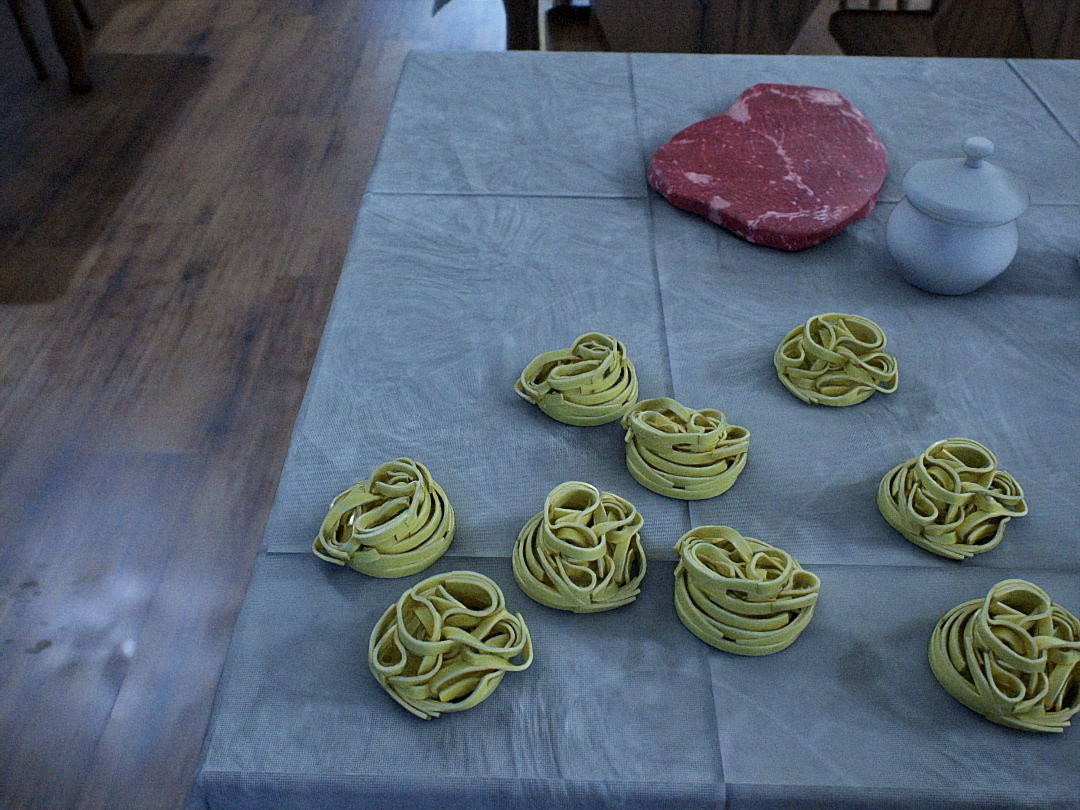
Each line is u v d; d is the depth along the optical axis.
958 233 0.675
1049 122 0.928
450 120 0.922
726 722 0.456
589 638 0.490
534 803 0.435
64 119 2.643
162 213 2.283
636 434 0.574
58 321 1.968
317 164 2.465
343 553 0.507
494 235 0.771
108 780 1.246
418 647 0.452
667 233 0.776
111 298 2.028
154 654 1.386
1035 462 0.586
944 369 0.651
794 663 0.480
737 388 0.635
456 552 0.531
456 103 0.950
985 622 0.458
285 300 2.027
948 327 0.686
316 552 0.518
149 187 2.373
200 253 2.157
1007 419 0.614
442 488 0.566
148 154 2.498
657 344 0.669
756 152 0.840
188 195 2.345
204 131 2.596
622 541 0.516
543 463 0.582
